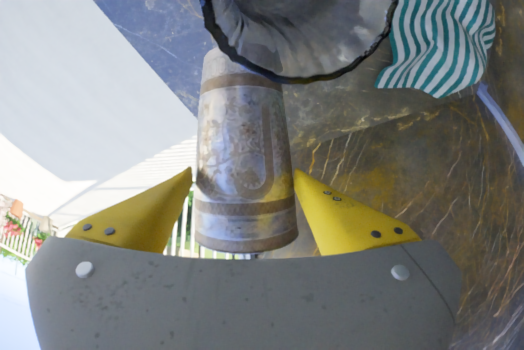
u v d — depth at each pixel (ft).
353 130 1.288
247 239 0.436
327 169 1.258
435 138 0.999
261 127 0.451
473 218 0.682
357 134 1.280
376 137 1.206
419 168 0.980
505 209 0.559
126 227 0.233
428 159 0.972
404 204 0.939
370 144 1.204
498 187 0.637
